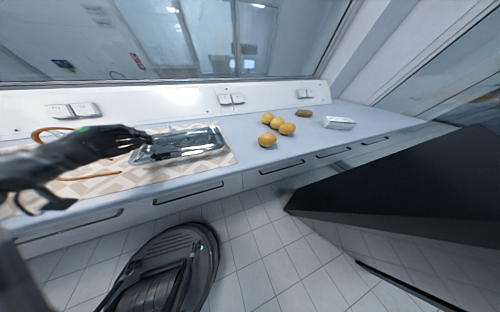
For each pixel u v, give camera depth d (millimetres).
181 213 901
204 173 311
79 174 300
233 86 648
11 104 416
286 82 746
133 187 271
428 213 196
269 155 376
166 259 545
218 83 648
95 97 481
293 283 621
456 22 485
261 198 1010
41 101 437
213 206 948
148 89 533
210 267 526
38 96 434
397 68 663
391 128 549
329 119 525
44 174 127
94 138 182
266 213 909
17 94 419
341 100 969
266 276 640
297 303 569
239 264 677
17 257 99
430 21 532
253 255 710
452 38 506
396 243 315
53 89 456
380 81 742
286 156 373
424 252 271
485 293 245
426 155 281
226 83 652
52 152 137
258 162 349
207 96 610
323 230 660
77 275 634
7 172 108
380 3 524
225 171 318
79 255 699
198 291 470
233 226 834
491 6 426
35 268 653
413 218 213
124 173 305
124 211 406
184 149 314
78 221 349
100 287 602
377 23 564
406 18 584
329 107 806
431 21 530
